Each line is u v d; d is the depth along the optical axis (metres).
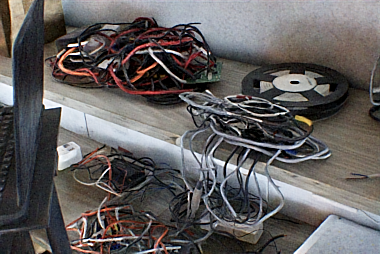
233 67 1.081
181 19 1.164
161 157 1.394
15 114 0.647
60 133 1.613
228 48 1.116
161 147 1.377
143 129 0.909
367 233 1.033
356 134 0.820
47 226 0.722
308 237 1.128
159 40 1.024
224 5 1.075
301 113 0.854
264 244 1.064
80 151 1.454
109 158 1.468
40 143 0.920
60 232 0.937
